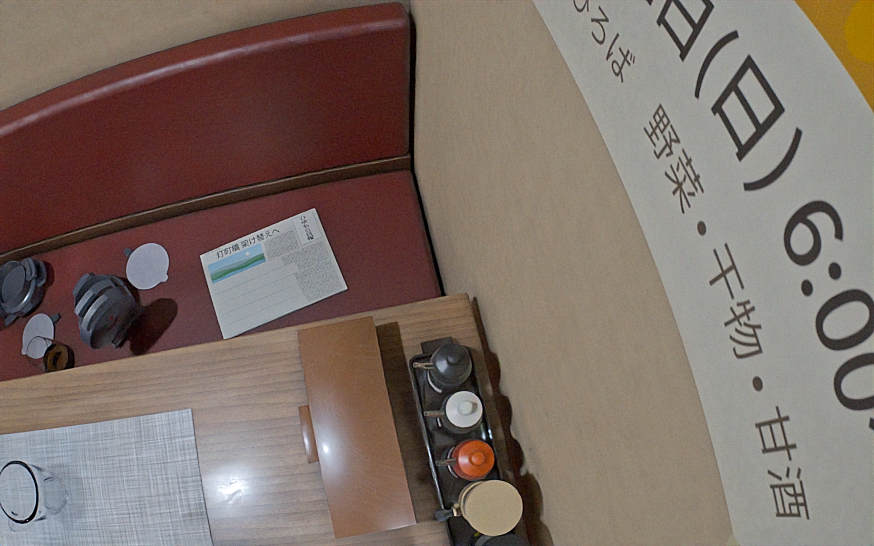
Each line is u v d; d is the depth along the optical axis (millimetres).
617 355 323
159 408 647
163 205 1048
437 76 708
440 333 705
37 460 598
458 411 562
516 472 699
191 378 665
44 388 641
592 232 327
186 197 1035
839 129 118
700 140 193
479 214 634
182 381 662
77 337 960
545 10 308
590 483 408
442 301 721
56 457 604
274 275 1025
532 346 517
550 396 485
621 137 260
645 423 296
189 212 1091
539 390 519
